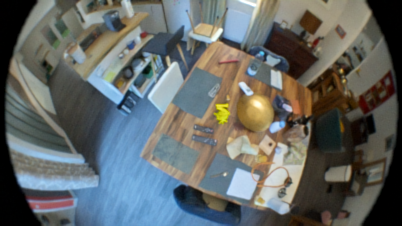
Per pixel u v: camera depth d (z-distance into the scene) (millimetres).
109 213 1061
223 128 887
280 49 1582
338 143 910
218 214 608
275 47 1605
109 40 824
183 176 756
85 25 2683
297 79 1849
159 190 1323
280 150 782
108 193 1206
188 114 919
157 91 969
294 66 1670
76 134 1490
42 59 1375
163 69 1991
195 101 956
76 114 1633
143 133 1595
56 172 526
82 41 1183
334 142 990
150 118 1678
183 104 944
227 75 1060
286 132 818
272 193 698
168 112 920
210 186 733
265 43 1860
